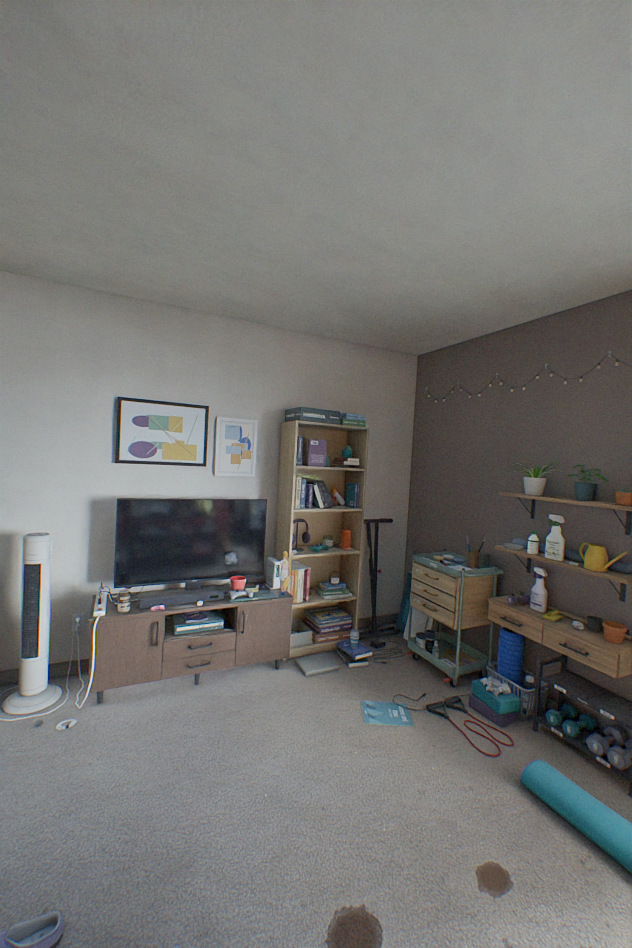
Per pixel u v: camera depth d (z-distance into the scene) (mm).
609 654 1964
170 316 2731
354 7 875
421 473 3556
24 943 1169
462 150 1255
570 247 1764
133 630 2304
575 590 2336
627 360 2136
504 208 1524
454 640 3072
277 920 1273
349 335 3175
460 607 2598
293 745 2051
